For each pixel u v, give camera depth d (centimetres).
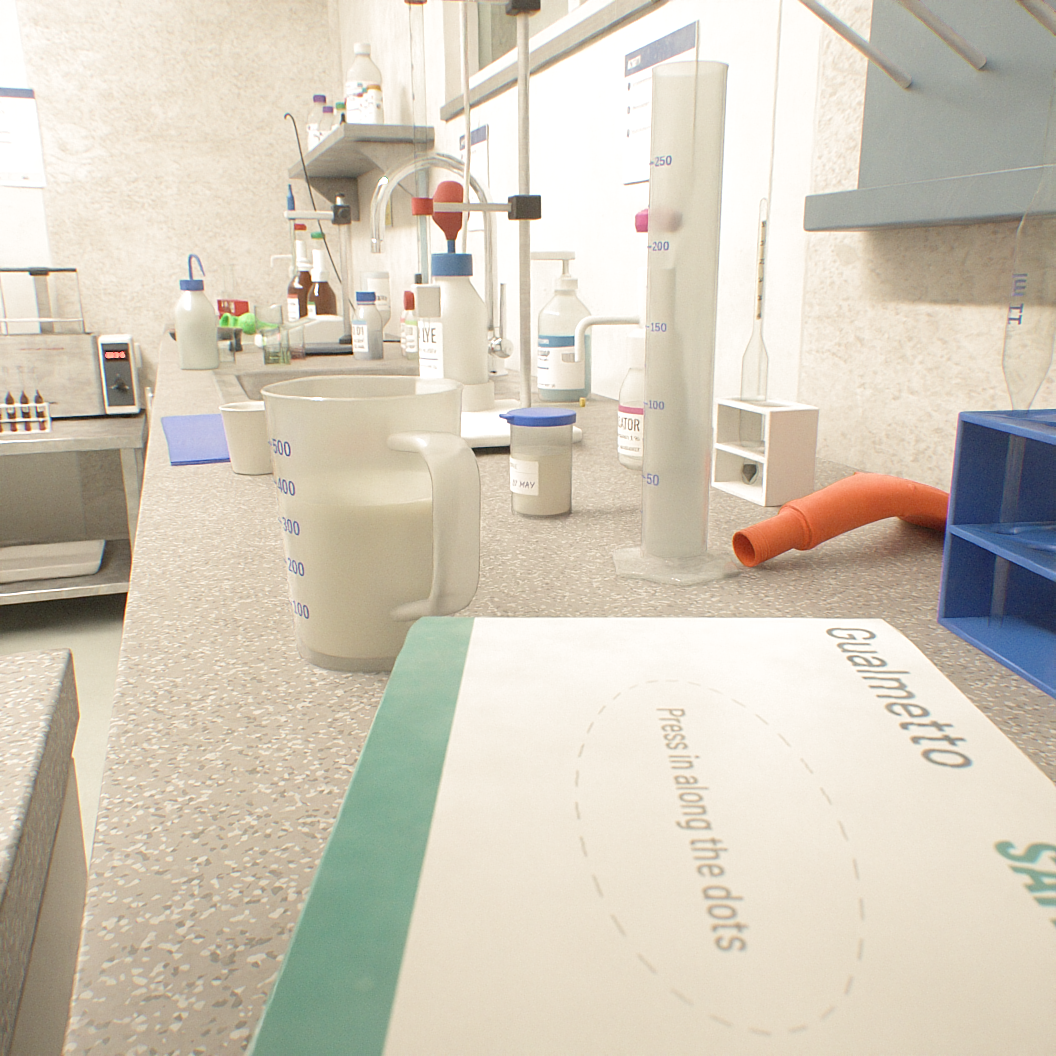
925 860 15.9
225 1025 25.0
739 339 119.4
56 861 40.3
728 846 16.3
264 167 355.6
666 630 26.0
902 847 16.3
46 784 39.5
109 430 307.2
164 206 348.4
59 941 39.6
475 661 24.0
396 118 280.6
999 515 50.9
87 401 326.4
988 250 82.3
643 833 16.7
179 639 51.0
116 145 339.7
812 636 25.5
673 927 14.4
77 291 346.0
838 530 63.4
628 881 15.4
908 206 80.5
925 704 21.6
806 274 106.0
